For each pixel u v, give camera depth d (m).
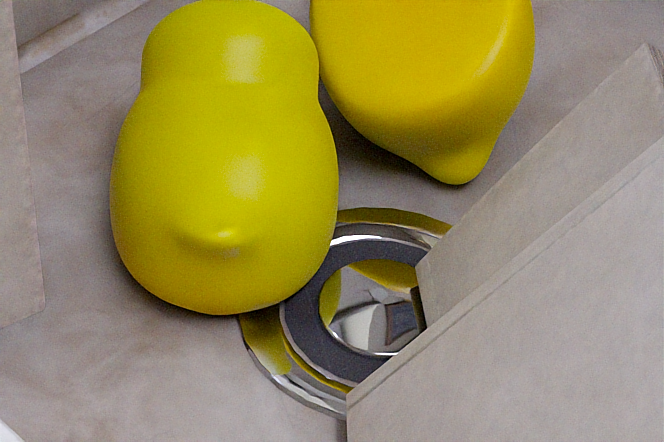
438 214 0.566
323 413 0.510
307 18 0.631
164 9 0.632
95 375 0.517
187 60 0.526
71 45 0.617
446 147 0.556
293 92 0.529
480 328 0.461
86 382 0.515
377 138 0.558
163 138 0.513
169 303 0.537
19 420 0.505
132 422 0.506
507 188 0.507
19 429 0.503
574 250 0.442
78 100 0.598
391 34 0.552
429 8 0.550
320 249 0.528
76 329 0.529
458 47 0.541
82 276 0.543
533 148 0.502
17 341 0.525
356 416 0.493
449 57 0.541
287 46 0.529
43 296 0.529
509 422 0.433
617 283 0.422
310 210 0.516
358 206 0.567
